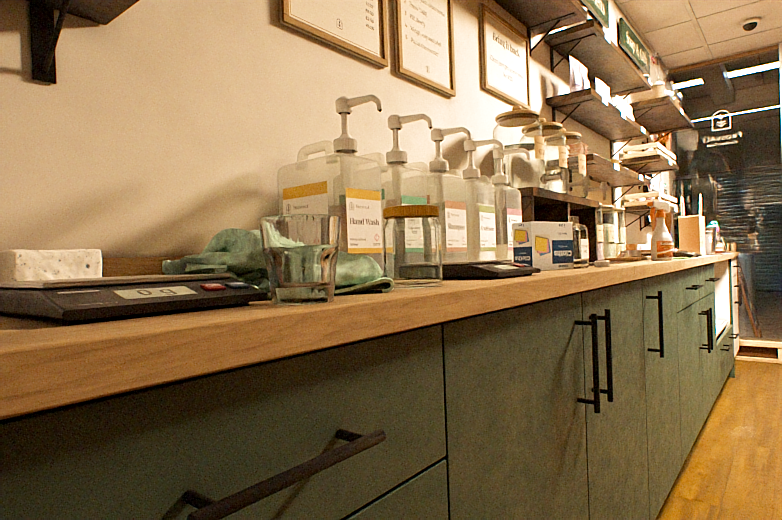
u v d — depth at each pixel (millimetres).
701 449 2375
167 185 890
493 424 755
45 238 743
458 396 679
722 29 3718
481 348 731
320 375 484
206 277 534
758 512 1795
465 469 688
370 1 1323
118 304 411
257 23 1050
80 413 321
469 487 696
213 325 374
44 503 305
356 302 501
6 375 275
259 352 405
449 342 665
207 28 959
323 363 487
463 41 1715
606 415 1198
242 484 413
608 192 3025
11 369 277
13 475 293
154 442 358
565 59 2497
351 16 1264
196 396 383
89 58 795
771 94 9211
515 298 778
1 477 289
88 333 332
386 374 561
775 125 10402
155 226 871
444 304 620
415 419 601
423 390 616
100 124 806
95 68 802
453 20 1667
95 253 660
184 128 917
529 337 864
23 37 727
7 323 418
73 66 777
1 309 473
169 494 365
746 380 3571
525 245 1231
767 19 3581
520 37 2062
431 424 627
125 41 839
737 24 3644
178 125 909
